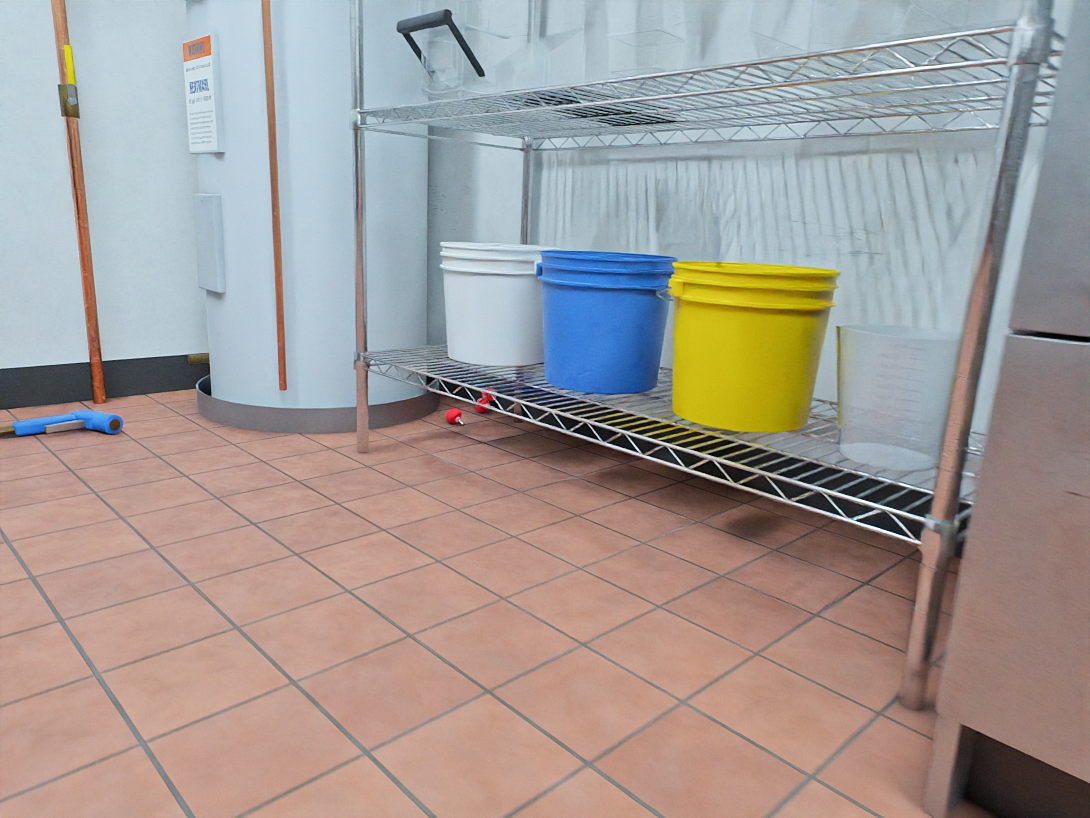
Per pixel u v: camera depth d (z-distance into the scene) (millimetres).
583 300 1301
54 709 796
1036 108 1124
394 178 1809
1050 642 599
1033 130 1130
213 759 733
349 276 1783
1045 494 588
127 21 1903
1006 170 726
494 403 2098
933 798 702
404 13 1755
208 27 1671
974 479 1247
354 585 1081
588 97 1208
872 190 1302
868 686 901
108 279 1982
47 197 1860
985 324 759
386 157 1781
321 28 1641
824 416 1388
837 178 1342
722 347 1112
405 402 1916
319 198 1717
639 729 803
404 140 1817
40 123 1824
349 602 1033
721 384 1127
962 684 650
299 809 677
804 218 1394
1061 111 550
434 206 2180
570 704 838
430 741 770
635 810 693
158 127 1993
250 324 1786
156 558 1137
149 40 1942
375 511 1351
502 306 1513
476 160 2023
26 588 1036
